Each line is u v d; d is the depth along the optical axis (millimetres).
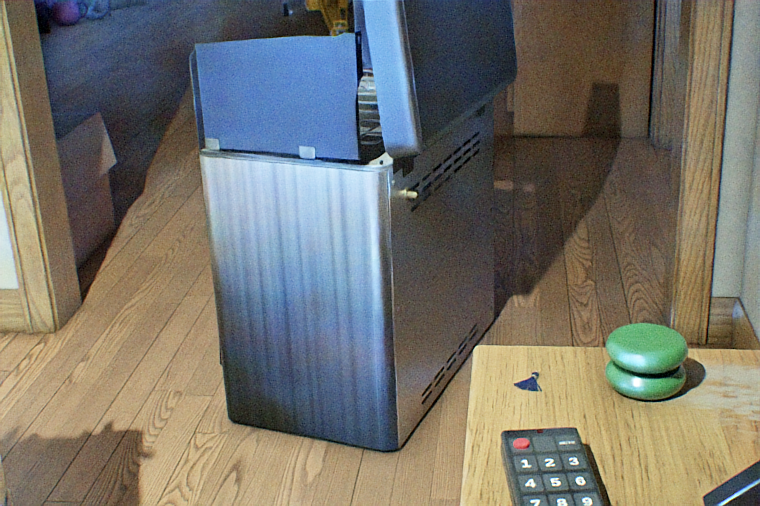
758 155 1829
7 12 1926
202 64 1550
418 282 1695
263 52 1504
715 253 1949
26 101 2003
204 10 5652
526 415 718
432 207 1716
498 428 704
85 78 4263
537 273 2333
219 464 1692
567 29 3146
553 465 628
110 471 1685
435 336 1800
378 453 1704
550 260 2396
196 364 2003
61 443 1766
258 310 1690
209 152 1627
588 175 2930
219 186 1632
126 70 4371
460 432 1752
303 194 1580
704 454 668
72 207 2416
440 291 1798
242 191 1620
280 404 1742
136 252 2532
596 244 2472
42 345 2100
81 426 1813
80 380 1963
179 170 3107
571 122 3248
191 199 2868
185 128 3524
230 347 1739
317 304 1642
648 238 2494
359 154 1499
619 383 729
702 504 621
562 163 3036
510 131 3352
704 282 1953
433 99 1546
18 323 2149
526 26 3155
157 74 4282
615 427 700
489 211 2004
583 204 2721
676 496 629
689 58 1824
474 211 1920
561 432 662
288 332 1683
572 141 3229
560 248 2458
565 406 727
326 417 1715
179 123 3584
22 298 2118
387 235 1565
